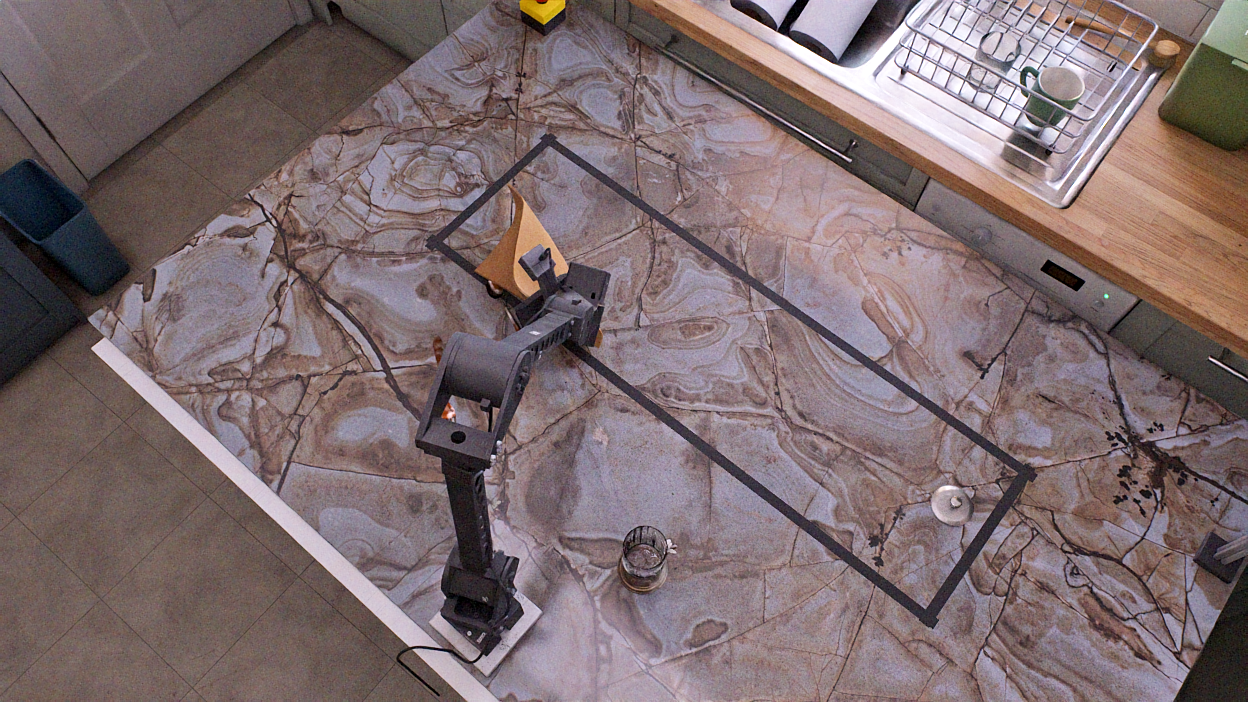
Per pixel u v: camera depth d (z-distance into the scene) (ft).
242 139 9.576
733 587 4.824
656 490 5.050
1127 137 5.977
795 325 5.526
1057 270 5.942
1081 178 5.807
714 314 5.548
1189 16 6.275
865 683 4.626
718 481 5.081
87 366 8.393
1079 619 4.790
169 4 8.915
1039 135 5.813
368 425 5.184
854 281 5.672
